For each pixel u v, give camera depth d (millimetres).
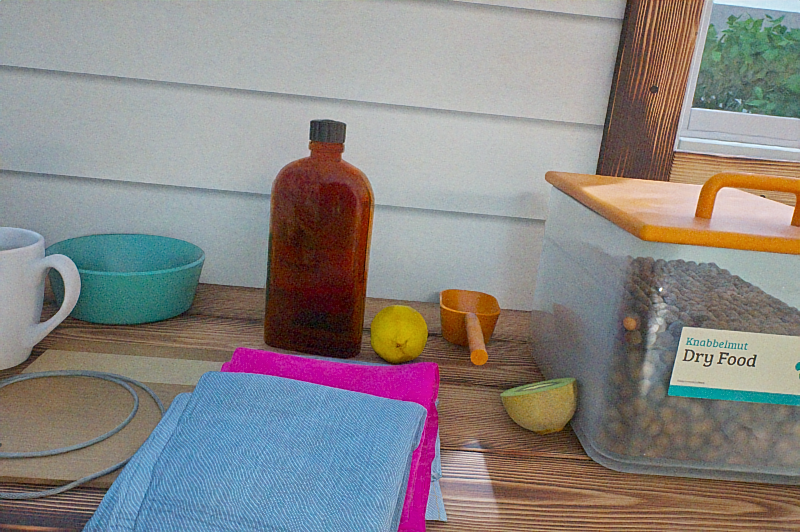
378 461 407
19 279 525
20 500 395
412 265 813
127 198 783
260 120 763
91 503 398
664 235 429
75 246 727
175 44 738
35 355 577
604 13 741
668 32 730
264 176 780
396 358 611
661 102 750
